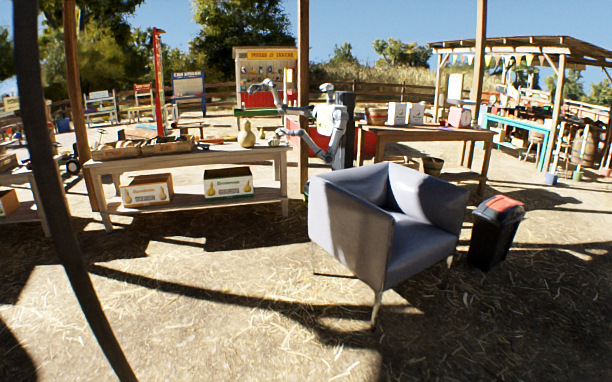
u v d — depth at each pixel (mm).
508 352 1310
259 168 4448
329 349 1456
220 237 2546
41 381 1055
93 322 689
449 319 1604
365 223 1432
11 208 2374
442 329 1536
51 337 1338
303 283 1980
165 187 2605
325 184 1696
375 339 1508
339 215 1609
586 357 1136
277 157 2686
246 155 2614
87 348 1325
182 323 1596
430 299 1784
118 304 1690
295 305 1778
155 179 2646
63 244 597
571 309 1509
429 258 1579
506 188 3693
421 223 1735
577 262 1984
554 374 1106
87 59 12645
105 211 2475
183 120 10012
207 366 1331
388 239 1324
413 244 1554
